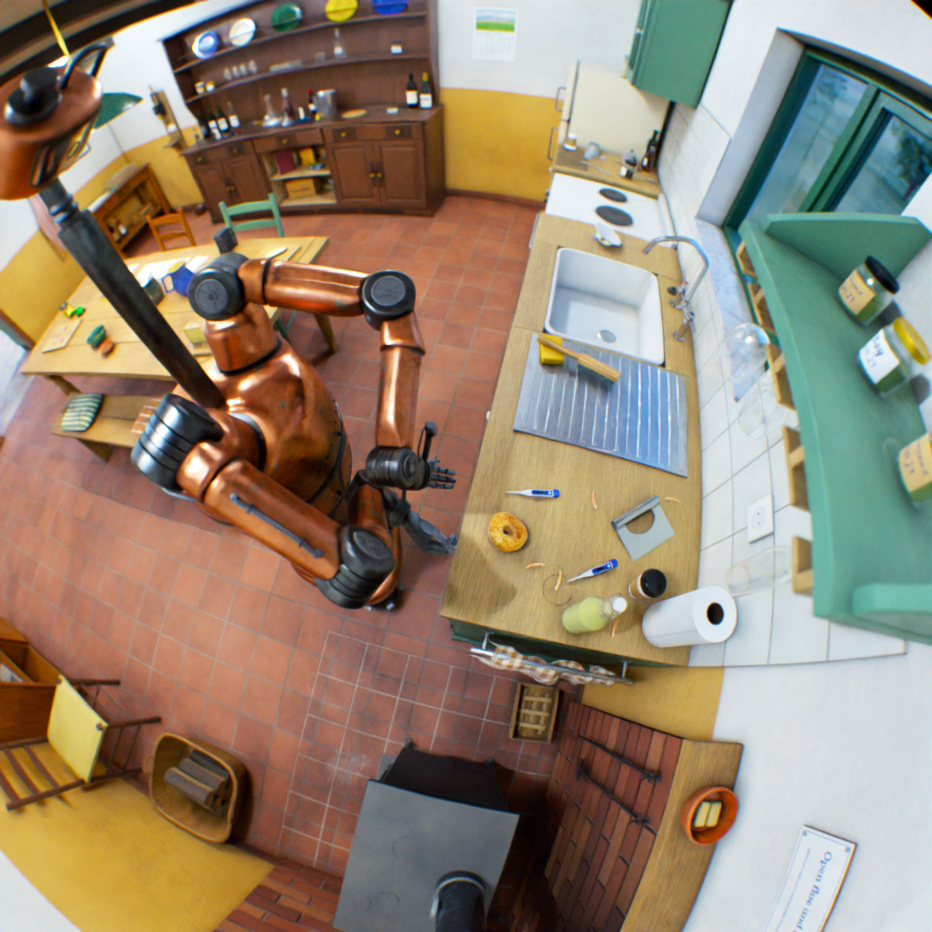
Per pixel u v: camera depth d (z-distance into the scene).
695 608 0.675
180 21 0.897
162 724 1.606
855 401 0.284
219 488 0.468
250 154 2.104
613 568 0.932
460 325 2.279
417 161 2.170
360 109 1.944
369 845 0.889
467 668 1.722
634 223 1.416
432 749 1.612
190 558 1.864
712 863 0.493
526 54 1.441
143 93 1.480
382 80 1.752
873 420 0.278
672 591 0.914
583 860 0.945
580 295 1.448
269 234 2.690
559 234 1.319
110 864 0.820
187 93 1.566
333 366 2.196
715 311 0.986
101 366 1.352
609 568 0.922
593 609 0.720
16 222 1.426
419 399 2.116
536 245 1.289
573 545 0.949
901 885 0.141
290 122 1.910
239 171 2.258
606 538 0.954
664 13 0.556
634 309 1.433
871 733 0.302
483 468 1.007
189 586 1.821
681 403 1.062
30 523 1.932
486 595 0.917
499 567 0.935
